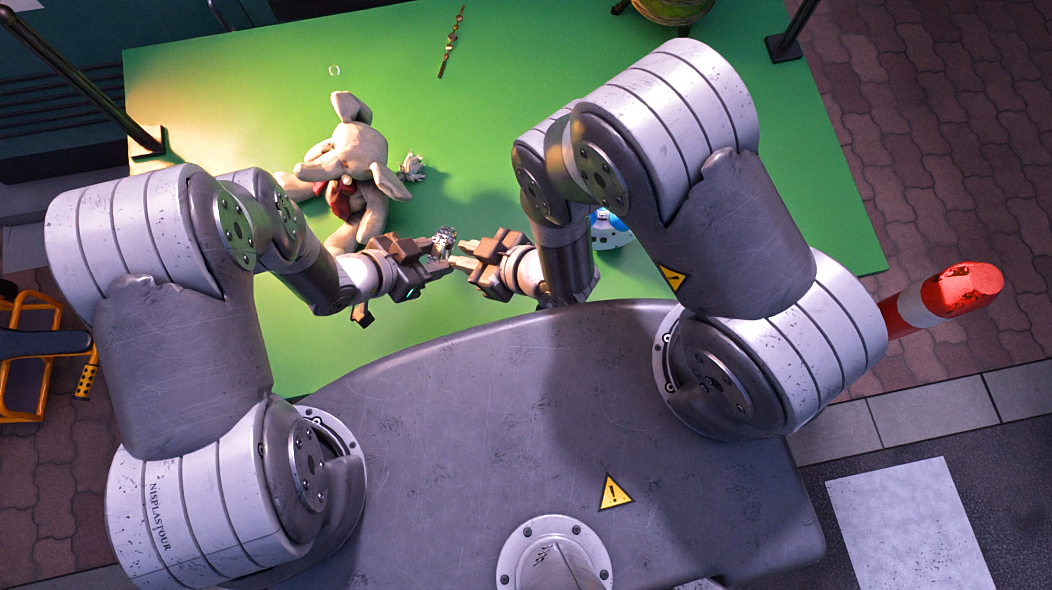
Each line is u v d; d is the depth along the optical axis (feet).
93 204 1.189
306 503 1.256
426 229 3.814
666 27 4.230
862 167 6.730
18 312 5.372
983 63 7.094
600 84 4.105
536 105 4.058
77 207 1.191
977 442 5.940
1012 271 6.413
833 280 1.277
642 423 1.703
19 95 5.219
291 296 3.691
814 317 1.253
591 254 2.408
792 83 4.114
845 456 5.894
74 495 5.757
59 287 1.188
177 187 1.201
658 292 3.712
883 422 5.984
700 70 1.179
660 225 1.249
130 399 1.182
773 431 1.359
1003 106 6.943
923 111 6.922
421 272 2.995
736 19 4.250
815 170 3.941
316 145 3.725
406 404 1.713
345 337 3.624
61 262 1.159
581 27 4.226
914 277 6.389
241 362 1.256
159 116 4.015
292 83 4.090
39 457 5.848
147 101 4.044
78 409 5.970
